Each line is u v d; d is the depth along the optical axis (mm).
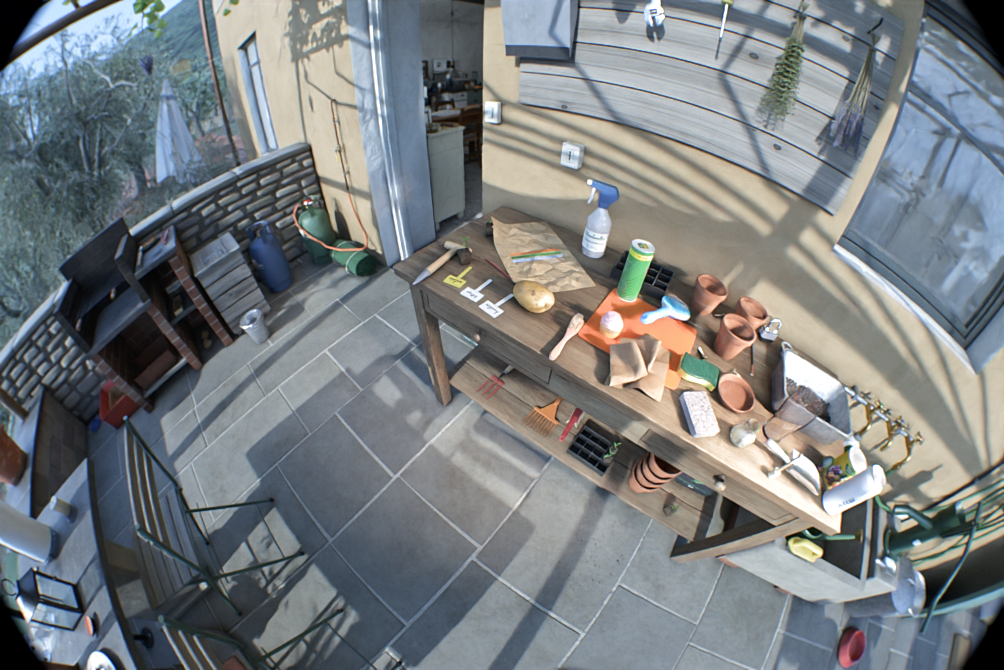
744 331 739
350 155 1816
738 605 868
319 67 1439
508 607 970
